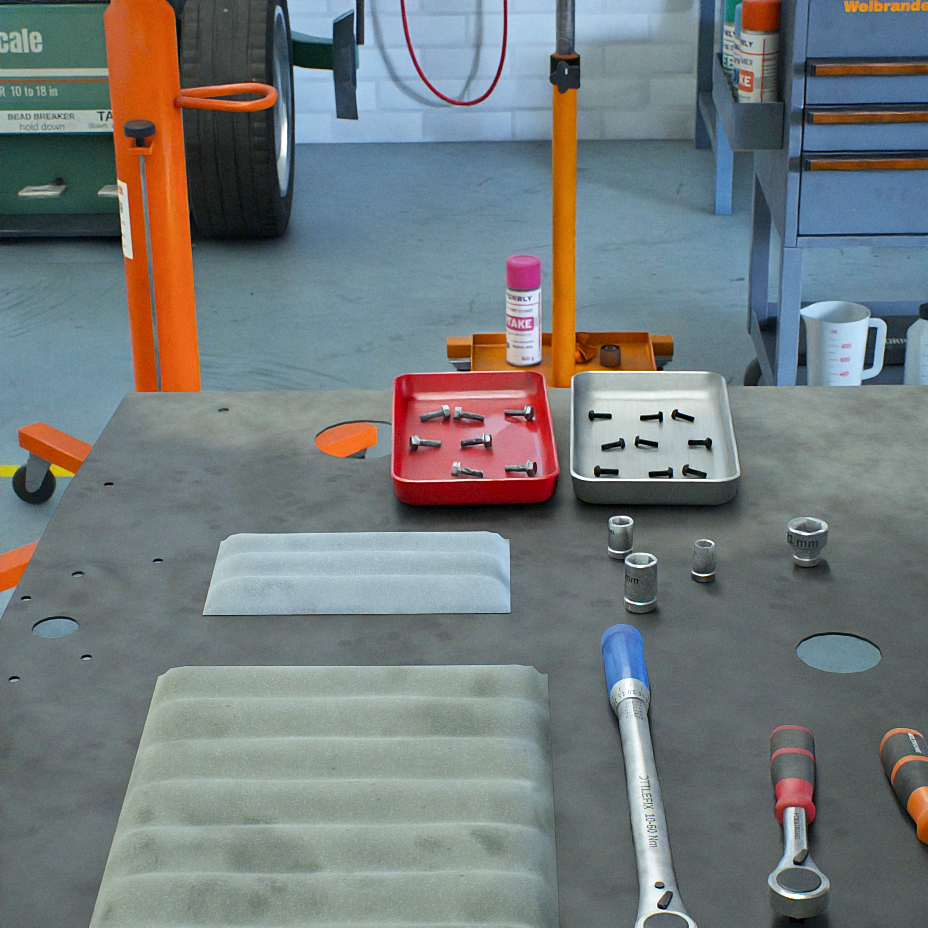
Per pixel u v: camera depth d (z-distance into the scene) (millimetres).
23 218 5259
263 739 1423
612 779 1412
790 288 3710
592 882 1311
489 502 1765
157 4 3255
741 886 1305
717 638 1578
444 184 5611
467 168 5734
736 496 1793
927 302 4197
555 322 3986
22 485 3898
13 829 1371
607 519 1758
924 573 1666
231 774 1398
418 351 4563
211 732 1445
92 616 1623
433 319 4731
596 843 1348
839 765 1423
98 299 4874
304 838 1319
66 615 1625
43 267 5073
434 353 4551
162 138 3318
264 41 4881
